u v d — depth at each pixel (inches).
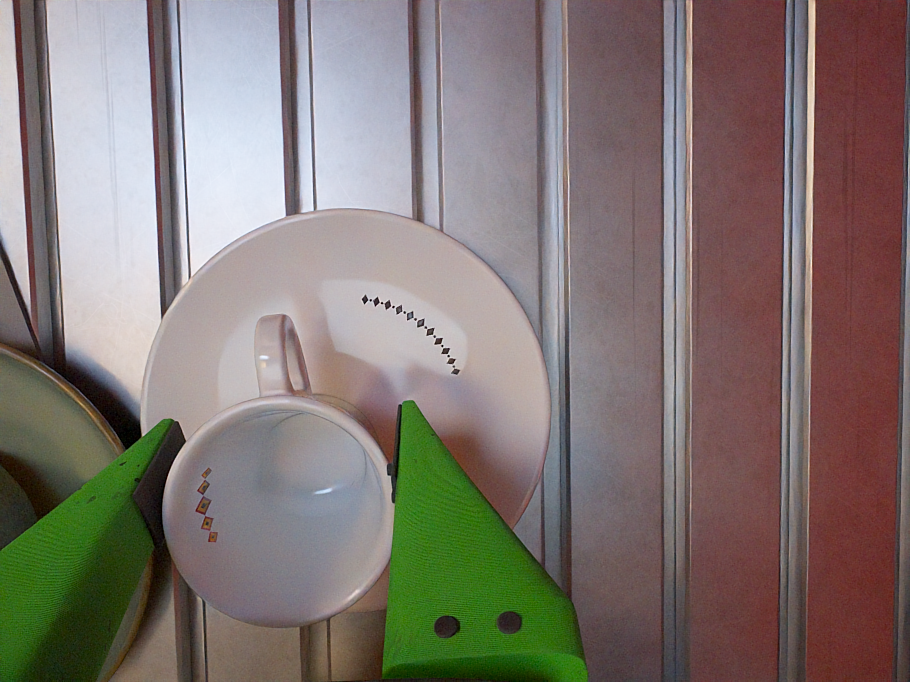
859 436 10.17
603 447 10.01
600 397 9.96
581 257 9.82
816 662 10.36
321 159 9.58
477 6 9.55
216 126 9.49
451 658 4.80
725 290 9.94
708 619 10.24
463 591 5.25
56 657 5.33
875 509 10.25
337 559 7.97
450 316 9.42
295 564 8.09
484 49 9.59
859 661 10.38
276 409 7.09
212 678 9.97
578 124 9.71
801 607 10.35
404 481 6.45
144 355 9.64
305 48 9.94
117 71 9.39
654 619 10.20
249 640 9.96
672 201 10.31
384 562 7.17
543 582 5.30
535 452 9.30
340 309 9.40
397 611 5.21
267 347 7.33
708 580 10.20
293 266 9.22
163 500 7.04
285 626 7.17
